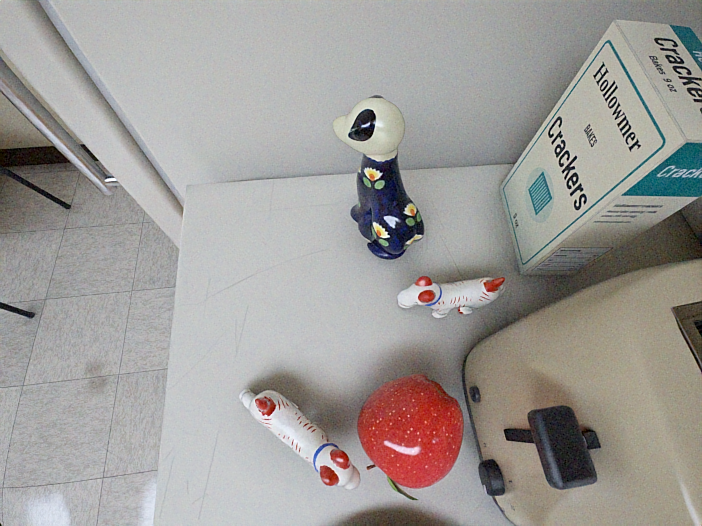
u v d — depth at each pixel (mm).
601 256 335
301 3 269
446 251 381
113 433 1067
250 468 280
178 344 320
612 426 153
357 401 308
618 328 156
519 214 376
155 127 355
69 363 1147
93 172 448
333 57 313
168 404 297
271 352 322
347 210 397
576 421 160
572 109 289
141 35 274
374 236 354
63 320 1207
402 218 329
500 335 263
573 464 151
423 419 232
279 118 367
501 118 410
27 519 953
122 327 1210
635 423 144
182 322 329
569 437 156
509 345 236
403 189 329
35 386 1110
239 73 315
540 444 157
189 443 285
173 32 275
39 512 965
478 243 388
